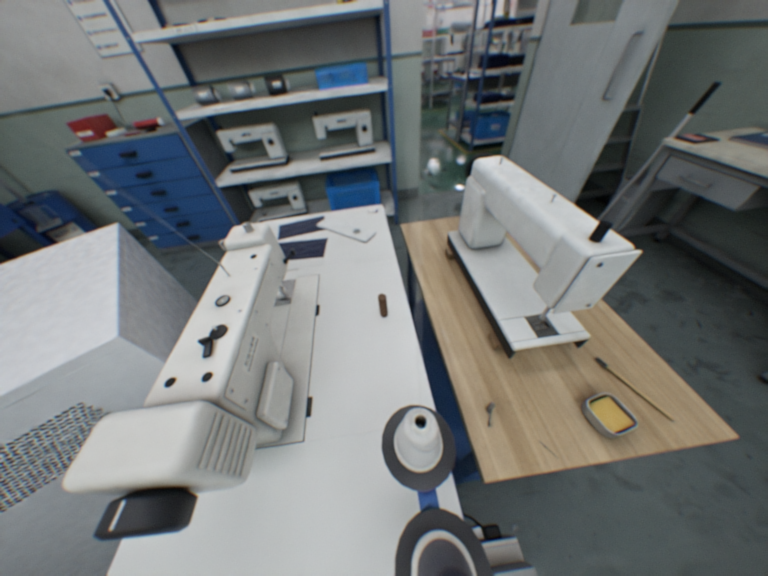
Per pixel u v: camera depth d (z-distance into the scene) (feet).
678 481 2.928
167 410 0.859
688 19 4.961
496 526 1.776
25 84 5.565
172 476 0.742
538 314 1.892
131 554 1.177
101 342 1.433
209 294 1.438
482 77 9.631
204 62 5.700
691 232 5.478
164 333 2.035
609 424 1.477
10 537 1.652
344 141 7.277
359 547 1.129
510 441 1.526
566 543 2.672
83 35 5.148
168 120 6.011
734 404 3.427
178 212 6.773
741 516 2.664
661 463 3.064
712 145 3.914
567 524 2.775
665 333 4.290
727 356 3.904
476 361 1.918
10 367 1.363
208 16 5.190
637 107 5.673
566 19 5.287
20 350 1.448
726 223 4.898
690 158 4.034
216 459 0.880
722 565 2.440
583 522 2.773
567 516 2.821
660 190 5.311
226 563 1.129
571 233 1.294
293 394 1.674
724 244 4.972
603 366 1.786
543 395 1.696
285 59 5.835
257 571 1.103
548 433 1.536
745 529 2.593
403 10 5.470
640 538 2.638
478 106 10.343
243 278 1.513
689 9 4.919
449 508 1.195
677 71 5.277
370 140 6.441
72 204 7.628
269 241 1.839
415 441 0.776
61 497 1.751
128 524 0.710
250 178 6.176
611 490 2.938
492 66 9.577
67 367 1.376
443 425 1.073
